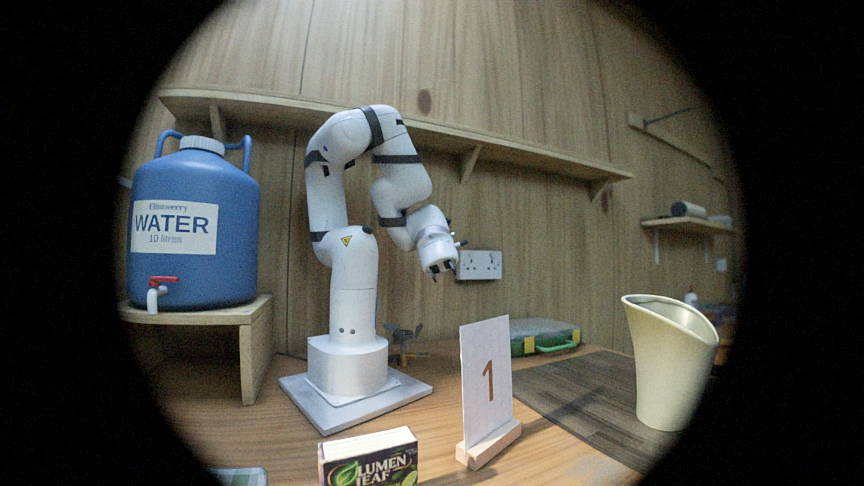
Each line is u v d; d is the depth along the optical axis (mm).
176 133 479
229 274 429
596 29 1199
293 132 678
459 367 594
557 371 558
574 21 1134
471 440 302
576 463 282
